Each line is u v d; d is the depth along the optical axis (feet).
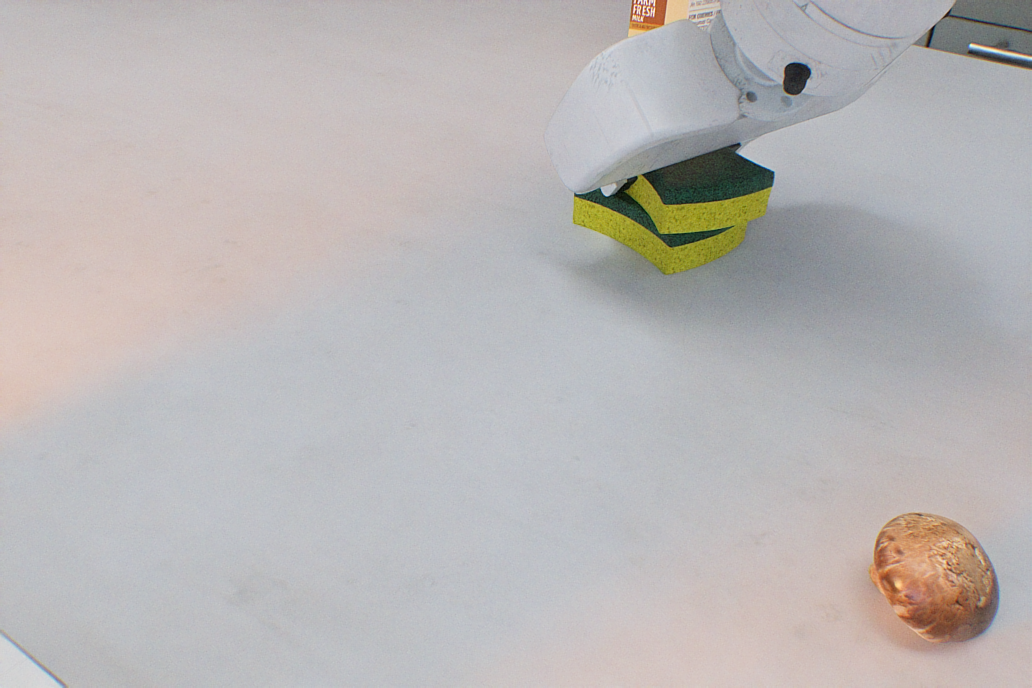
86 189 2.065
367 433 1.463
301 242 1.917
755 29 1.435
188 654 1.139
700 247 1.864
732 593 1.239
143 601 1.199
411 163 2.224
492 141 2.337
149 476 1.375
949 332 1.736
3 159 2.164
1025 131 2.484
